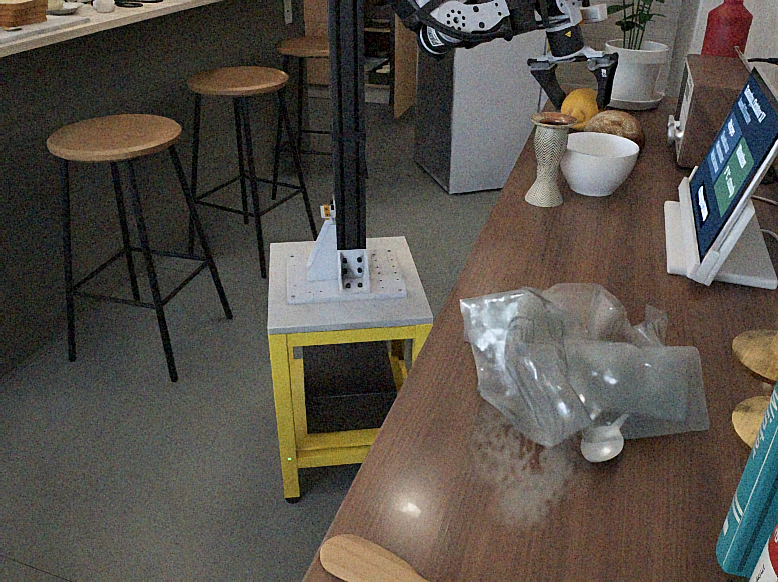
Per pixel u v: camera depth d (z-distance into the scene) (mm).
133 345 2061
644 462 504
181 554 1406
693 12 3286
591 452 509
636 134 1081
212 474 1605
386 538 443
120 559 1392
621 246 816
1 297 1866
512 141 3046
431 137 3187
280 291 1409
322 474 1609
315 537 1450
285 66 2803
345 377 1524
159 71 2361
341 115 1271
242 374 1942
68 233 1816
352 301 1377
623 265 774
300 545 1431
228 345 2066
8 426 1738
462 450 515
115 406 1814
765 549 338
